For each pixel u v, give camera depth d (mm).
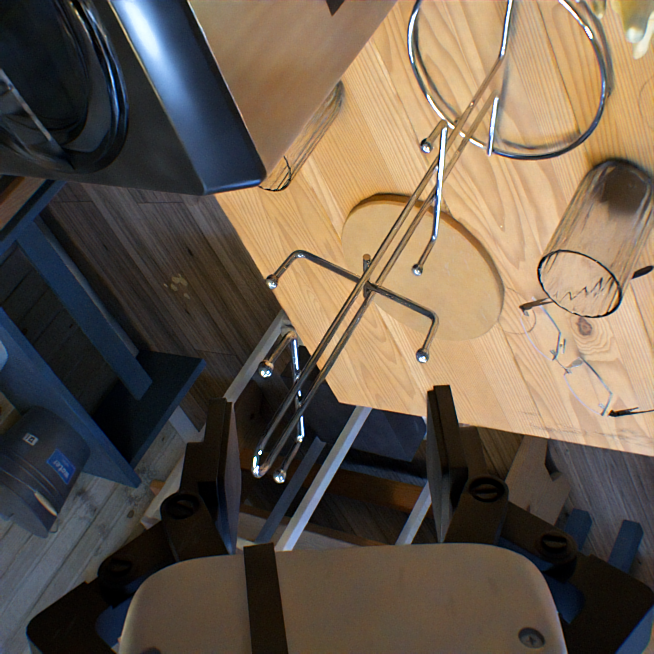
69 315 3291
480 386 1072
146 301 3189
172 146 559
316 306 1142
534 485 2436
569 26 692
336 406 2406
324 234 1032
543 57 722
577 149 766
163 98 534
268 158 583
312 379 2389
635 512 2491
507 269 911
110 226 2960
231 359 3147
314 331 1185
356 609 212
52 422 2942
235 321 2949
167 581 226
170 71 528
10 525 3173
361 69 833
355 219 964
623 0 532
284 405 564
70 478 2951
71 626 236
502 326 976
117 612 243
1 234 2714
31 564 3234
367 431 2410
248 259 2657
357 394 1237
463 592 216
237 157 569
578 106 736
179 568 230
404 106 836
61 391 2817
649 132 718
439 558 226
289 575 224
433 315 612
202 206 2595
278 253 1107
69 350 3299
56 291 3005
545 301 914
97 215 2956
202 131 553
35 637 234
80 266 3278
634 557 2648
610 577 239
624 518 2539
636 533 2502
